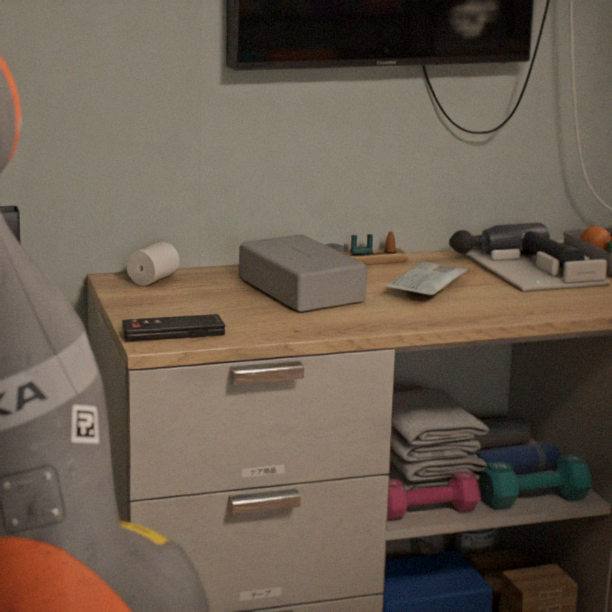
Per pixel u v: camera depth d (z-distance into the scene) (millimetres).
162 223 2360
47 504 811
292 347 1981
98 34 2246
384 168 2436
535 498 2265
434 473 2257
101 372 2217
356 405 2036
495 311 2130
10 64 2223
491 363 2586
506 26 2357
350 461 2058
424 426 2237
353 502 2079
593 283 2266
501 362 2591
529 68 2382
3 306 800
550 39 2450
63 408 828
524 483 2230
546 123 2492
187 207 2363
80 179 2303
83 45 2245
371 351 2020
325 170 2409
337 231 2446
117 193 2326
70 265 2338
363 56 2307
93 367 868
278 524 2056
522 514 2205
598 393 2262
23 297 811
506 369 2598
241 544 2049
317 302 2125
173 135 2323
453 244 2411
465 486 2191
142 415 1954
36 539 805
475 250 2470
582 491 2232
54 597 794
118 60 2266
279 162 2384
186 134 2328
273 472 2030
